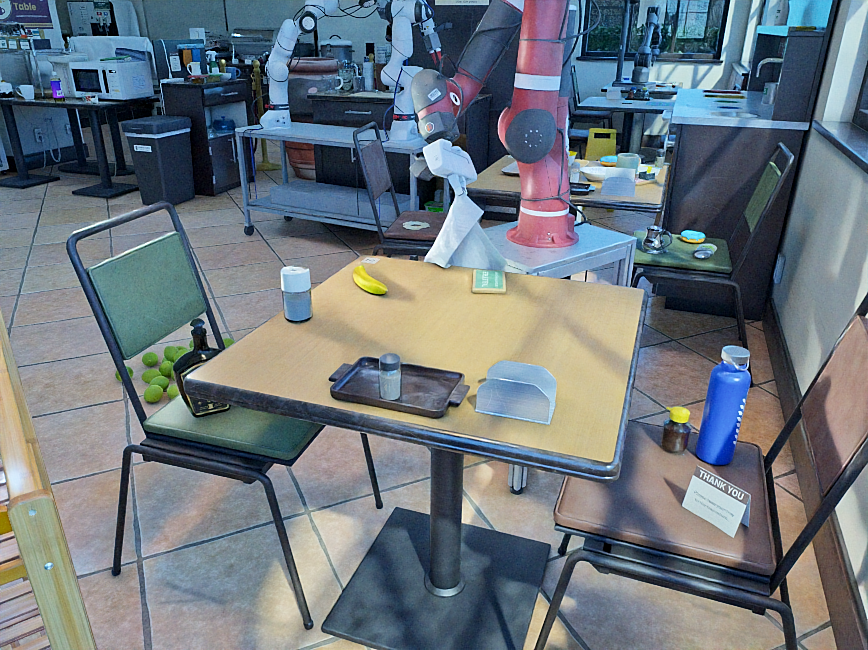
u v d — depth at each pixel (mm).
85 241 4253
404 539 1791
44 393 2521
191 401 1484
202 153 5240
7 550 655
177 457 1457
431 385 1137
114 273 1483
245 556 1763
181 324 1666
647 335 3039
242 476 1443
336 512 1924
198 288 1736
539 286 1584
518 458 984
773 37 3967
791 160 2316
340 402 1093
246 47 8373
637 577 1197
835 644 1528
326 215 4043
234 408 1549
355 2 8192
